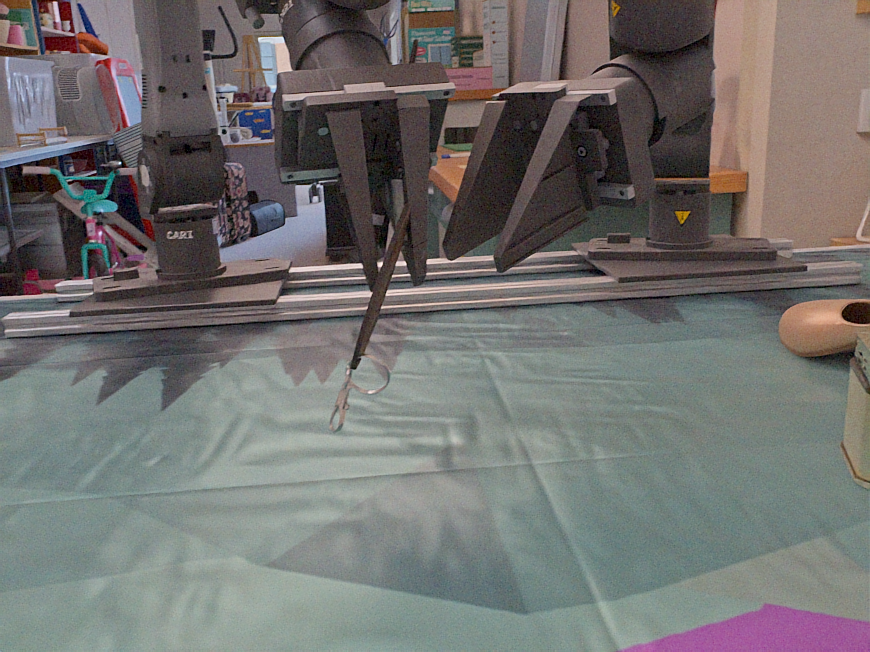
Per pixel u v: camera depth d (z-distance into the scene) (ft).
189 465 1.609
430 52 14.092
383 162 1.646
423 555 1.262
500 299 2.644
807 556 1.217
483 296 2.646
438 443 1.657
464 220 1.655
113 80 15.850
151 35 2.440
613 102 1.500
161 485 1.531
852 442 1.470
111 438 1.756
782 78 4.726
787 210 4.941
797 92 4.756
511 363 2.113
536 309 2.608
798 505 1.360
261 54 42.698
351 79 1.544
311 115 1.487
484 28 11.850
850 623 1.067
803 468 1.486
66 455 1.682
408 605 1.142
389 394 1.936
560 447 1.614
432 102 1.620
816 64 4.724
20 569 1.277
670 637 1.054
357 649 1.057
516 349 2.223
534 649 1.042
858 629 1.055
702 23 1.641
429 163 1.690
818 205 4.952
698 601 1.123
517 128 1.680
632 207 1.604
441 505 1.410
